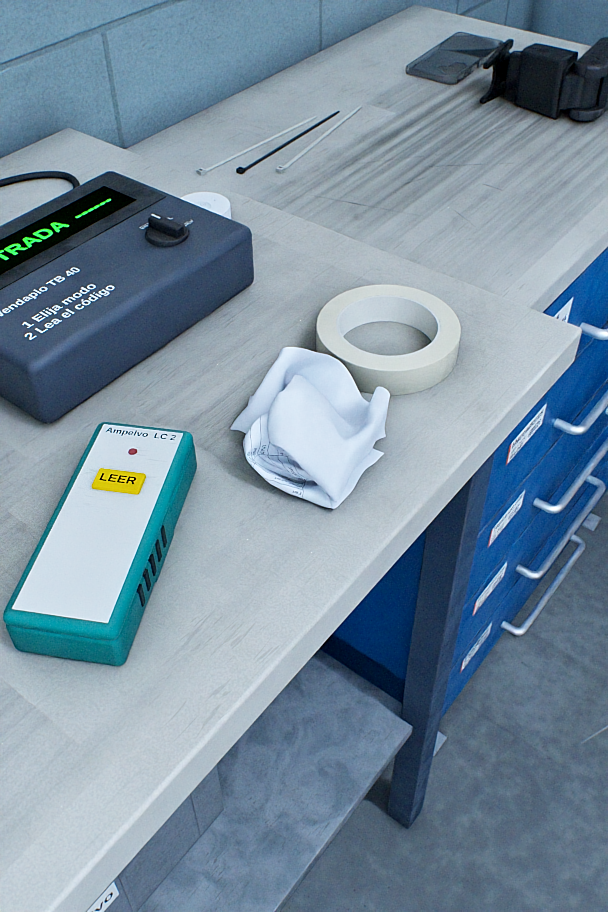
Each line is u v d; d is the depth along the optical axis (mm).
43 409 604
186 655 487
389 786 1376
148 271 655
